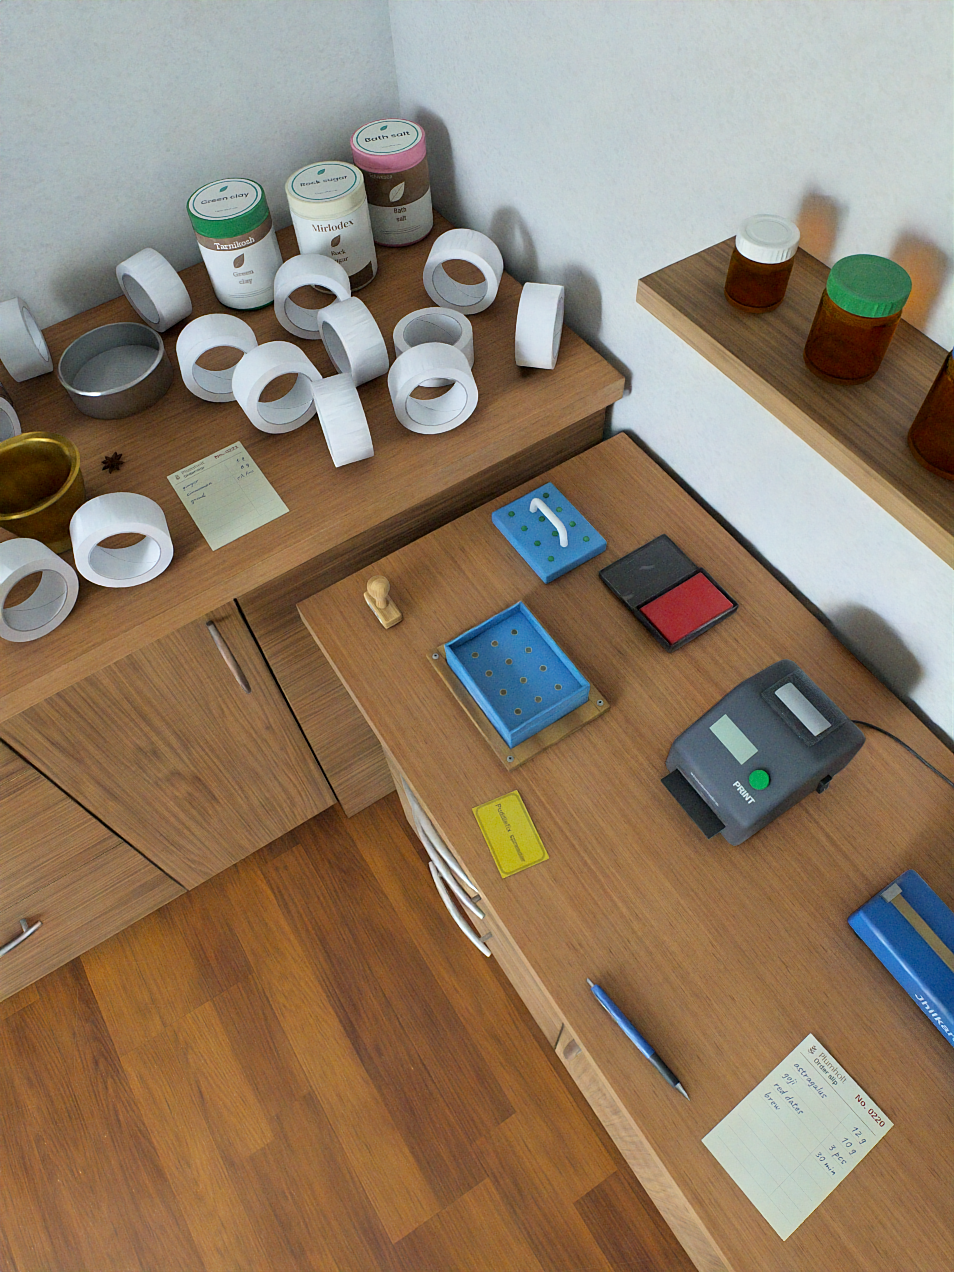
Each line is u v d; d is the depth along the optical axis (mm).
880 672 1020
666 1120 776
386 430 1115
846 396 697
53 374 1210
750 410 990
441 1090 1506
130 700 1110
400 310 1242
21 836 1190
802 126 732
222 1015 1589
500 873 904
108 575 977
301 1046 1555
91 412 1146
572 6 896
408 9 1174
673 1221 1207
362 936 1656
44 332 1262
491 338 1200
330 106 1279
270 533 1034
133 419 1151
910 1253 709
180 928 1678
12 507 1028
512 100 1078
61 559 940
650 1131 772
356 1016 1579
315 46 1200
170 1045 1564
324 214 1153
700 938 861
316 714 1401
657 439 1193
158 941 1666
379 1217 1406
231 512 1053
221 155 1243
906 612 930
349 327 1075
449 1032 1557
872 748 959
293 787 1545
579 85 954
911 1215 724
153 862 1475
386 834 1761
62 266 1231
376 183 1232
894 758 951
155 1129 1490
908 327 738
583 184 1043
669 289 778
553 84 993
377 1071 1528
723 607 1050
